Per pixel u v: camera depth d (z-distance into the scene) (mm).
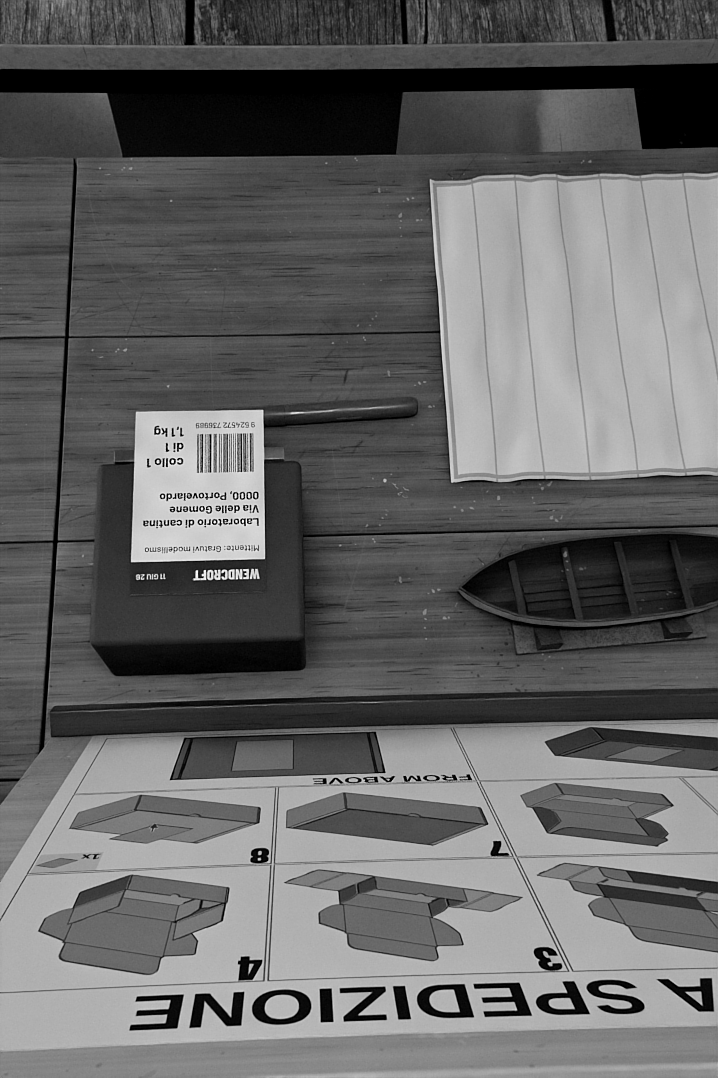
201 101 1229
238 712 609
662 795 500
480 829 462
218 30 863
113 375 713
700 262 752
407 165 777
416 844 447
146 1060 306
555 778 523
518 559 655
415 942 367
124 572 587
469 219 756
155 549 591
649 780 519
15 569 665
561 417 709
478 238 750
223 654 600
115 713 606
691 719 618
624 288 739
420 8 875
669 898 397
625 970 348
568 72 908
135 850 448
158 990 341
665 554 667
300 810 487
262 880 416
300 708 610
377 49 866
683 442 704
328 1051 308
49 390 708
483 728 605
